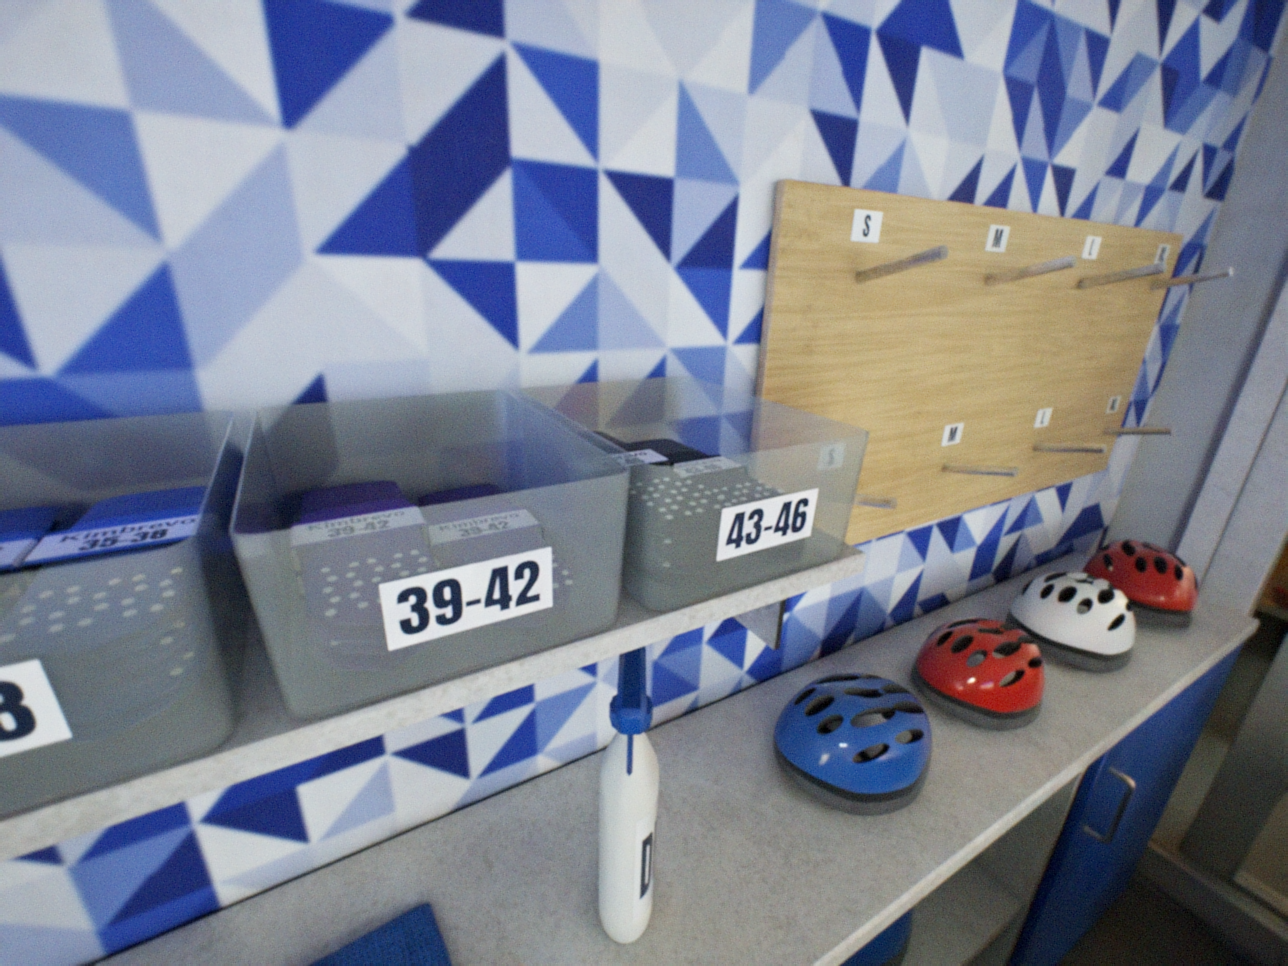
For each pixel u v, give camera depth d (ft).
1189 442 4.416
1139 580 3.592
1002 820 2.302
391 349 1.626
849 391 2.569
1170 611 3.513
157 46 1.212
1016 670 2.789
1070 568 4.333
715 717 2.774
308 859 2.013
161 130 1.255
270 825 1.900
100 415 1.355
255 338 1.458
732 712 2.809
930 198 2.525
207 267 1.367
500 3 1.494
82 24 1.150
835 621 3.217
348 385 1.600
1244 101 3.688
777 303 2.200
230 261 1.385
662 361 2.094
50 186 1.198
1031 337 3.189
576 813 2.265
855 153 2.237
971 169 2.599
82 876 1.658
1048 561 4.457
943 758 2.583
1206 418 4.311
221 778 0.897
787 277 2.184
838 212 2.209
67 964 1.715
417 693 1.030
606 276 1.881
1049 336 3.282
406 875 2.016
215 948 1.786
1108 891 4.205
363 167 1.458
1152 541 4.710
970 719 2.742
